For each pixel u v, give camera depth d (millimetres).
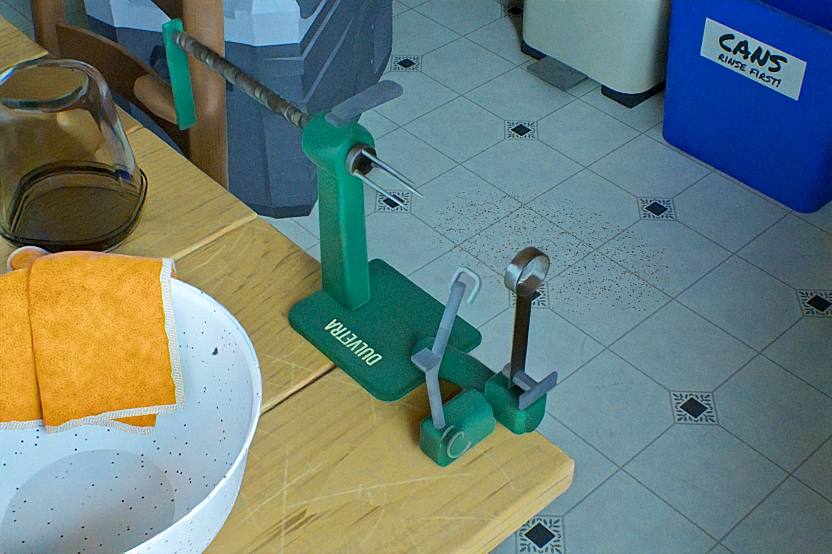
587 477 1565
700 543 1484
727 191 2047
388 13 2260
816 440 1614
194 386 625
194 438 620
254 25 1718
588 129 2195
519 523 620
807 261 1904
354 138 624
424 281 1867
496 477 622
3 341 595
